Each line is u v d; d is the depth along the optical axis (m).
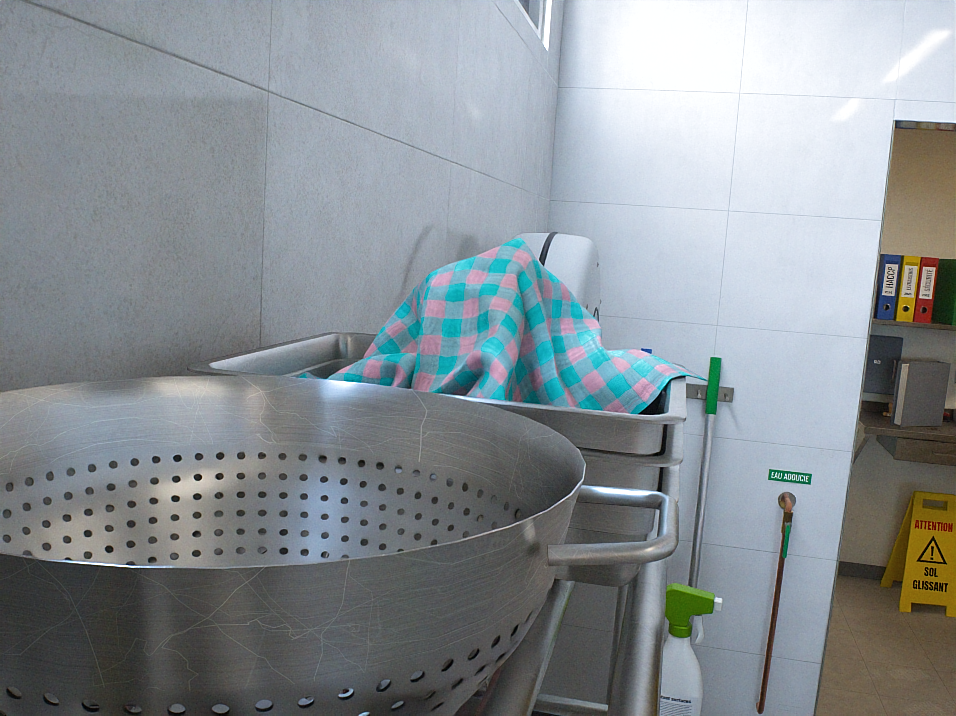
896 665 3.521
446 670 0.241
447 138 1.267
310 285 0.846
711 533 2.285
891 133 2.053
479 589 0.237
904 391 4.000
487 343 0.556
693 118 2.160
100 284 0.534
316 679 0.213
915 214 4.224
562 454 0.346
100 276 0.534
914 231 4.236
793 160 2.116
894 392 4.048
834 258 2.123
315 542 0.428
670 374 0.633
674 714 1.285
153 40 0.560
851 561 4.517
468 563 0.229
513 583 0.251
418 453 0.429
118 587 0.193
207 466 0.433
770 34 2.090
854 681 3.369
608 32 2.182
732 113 2.136
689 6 2.127
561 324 0.655
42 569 0.192
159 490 0.418
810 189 2.115
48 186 0.480
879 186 2.076
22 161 0.458
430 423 0.427
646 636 0.459
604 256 2.259
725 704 2.336
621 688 0.406
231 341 0.704
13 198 0.455
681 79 2.154
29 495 0.370
